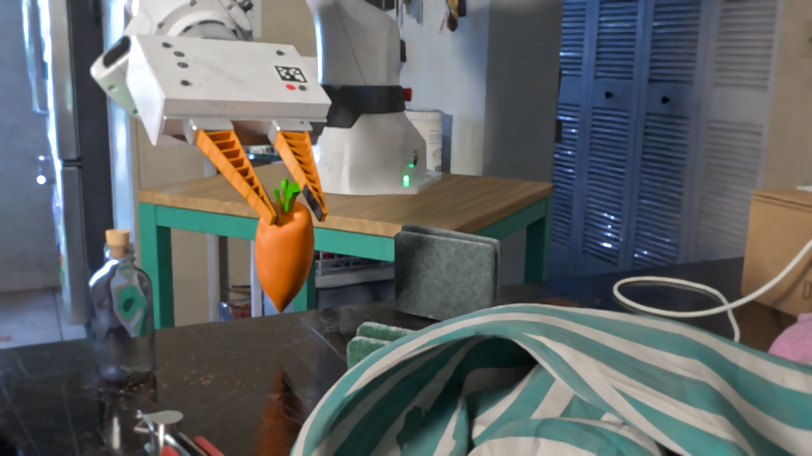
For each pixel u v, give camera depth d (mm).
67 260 2958
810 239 700
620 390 227
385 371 242
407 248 690
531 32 1762
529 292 773
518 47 1755
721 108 3008
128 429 481
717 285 811
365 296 1772
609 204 3625
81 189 2940
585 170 3758
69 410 504
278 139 604
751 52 2870
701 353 268
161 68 583
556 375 244
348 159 1055
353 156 1055
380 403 267
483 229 957
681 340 270
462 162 1856
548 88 1811
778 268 733
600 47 3618
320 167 1076
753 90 2878
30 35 3079
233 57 630
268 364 584
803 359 506
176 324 2542
